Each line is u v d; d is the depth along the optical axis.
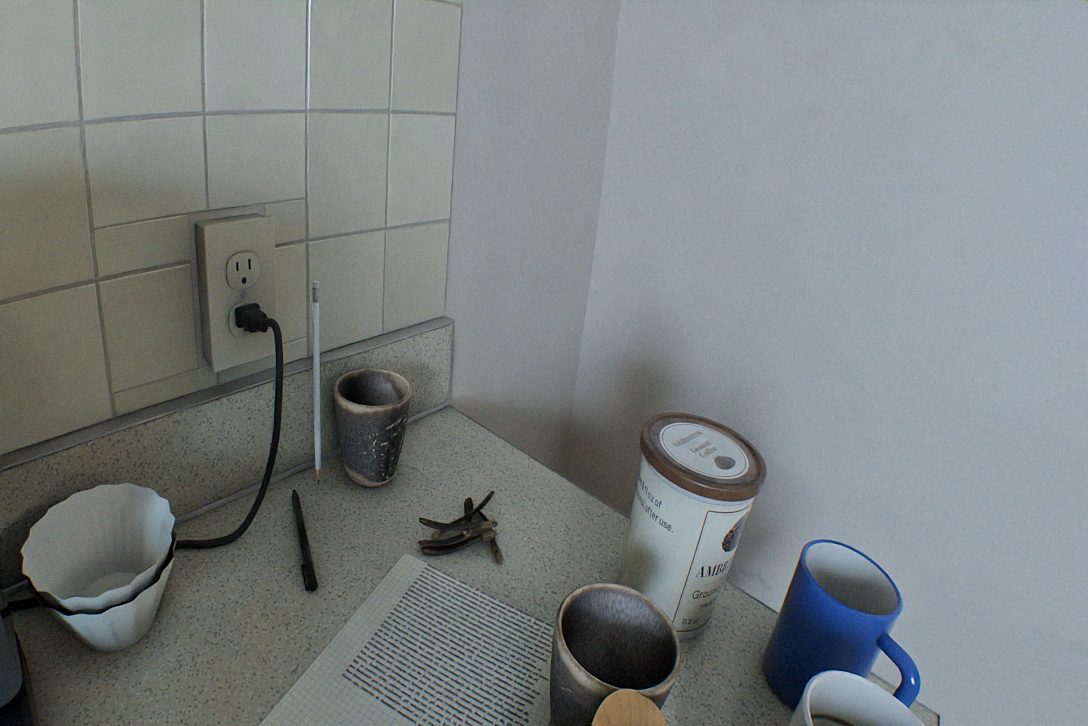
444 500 0.602
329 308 0.623
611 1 0.829
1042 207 0.508
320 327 0.621
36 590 0.375
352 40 0.544
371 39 0.558
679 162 0.833
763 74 0.701
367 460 0.590
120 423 0.480
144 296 0.476
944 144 0.553
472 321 0.807
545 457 1.077
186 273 0.498
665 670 0.331
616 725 0.276
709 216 0.813
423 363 0.727
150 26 0.412
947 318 0.580
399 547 0.536
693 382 0.888
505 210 0.789
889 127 0.591
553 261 0.909
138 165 0.440
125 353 0.478
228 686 0.392
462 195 0.721
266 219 0.507
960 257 0.560
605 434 1.047
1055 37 0.487
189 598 0.460
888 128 0.592
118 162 0.428
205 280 0.493
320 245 0.591
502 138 0.743
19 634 0.400
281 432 0.602
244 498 0.582
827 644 0.348
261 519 0.556
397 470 0.644
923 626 0.650
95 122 0.406
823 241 0.685
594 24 0.814
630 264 0.940
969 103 0.531
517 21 0.699
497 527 0.568
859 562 0.383
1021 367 0.538
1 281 0.388
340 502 0.588
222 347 0.512
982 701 0.615
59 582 0.406
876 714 0.281
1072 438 0.522
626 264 0.946
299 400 0.607
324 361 0.615
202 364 0.539
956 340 0.577
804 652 0.364
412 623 0.455
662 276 0.897
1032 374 0.533
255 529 0.543
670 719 0.380
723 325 0.829
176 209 0.474
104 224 0.434
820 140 0.660
